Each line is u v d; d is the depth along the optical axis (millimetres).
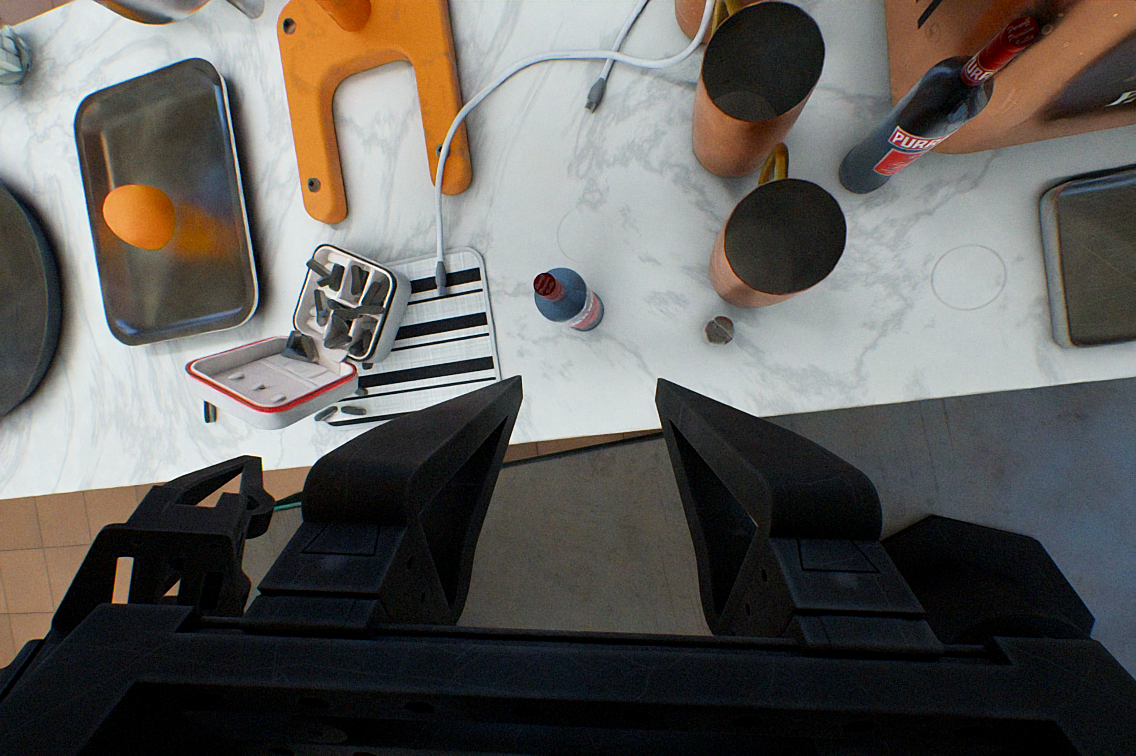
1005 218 335
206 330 462
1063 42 214
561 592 477
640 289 392
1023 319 336
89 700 52
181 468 507
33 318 534
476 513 109
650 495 451
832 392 366
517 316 416
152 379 508
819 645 58
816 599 62
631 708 54
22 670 159
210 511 182
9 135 530
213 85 443
